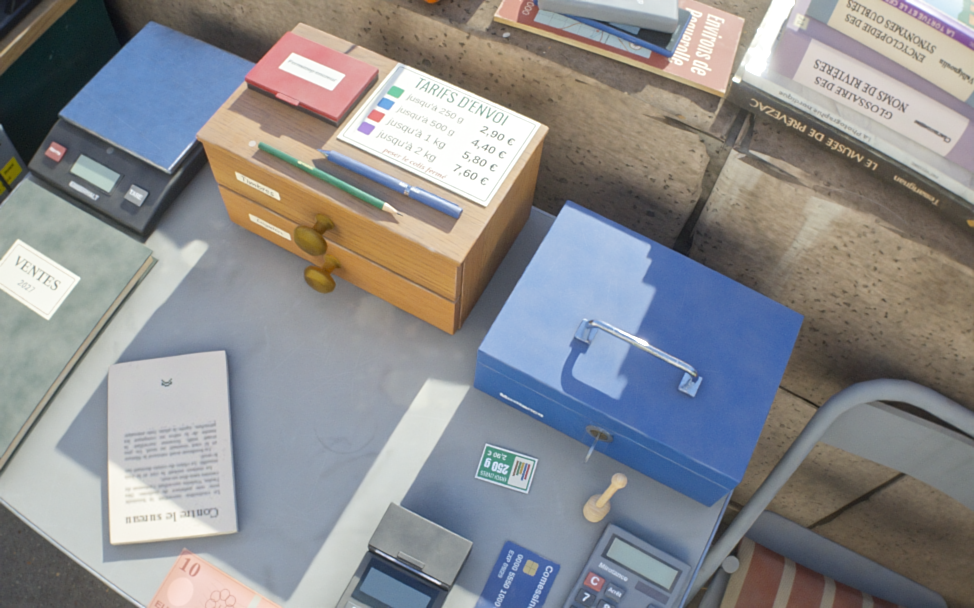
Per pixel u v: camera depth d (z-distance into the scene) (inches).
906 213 28.66
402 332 31.79
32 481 28.24
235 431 29.65
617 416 26.94
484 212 27.37
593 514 27.93
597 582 27.26
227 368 30.62
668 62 30.76
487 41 31.52
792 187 29.45
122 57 35.48
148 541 27.52
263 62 29.25
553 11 30.96
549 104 32.68
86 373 30.33
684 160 31.46
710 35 31.63
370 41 34.88
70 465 28.64
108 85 34.68
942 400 29.35
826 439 35.08
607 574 27.51
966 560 45.15
